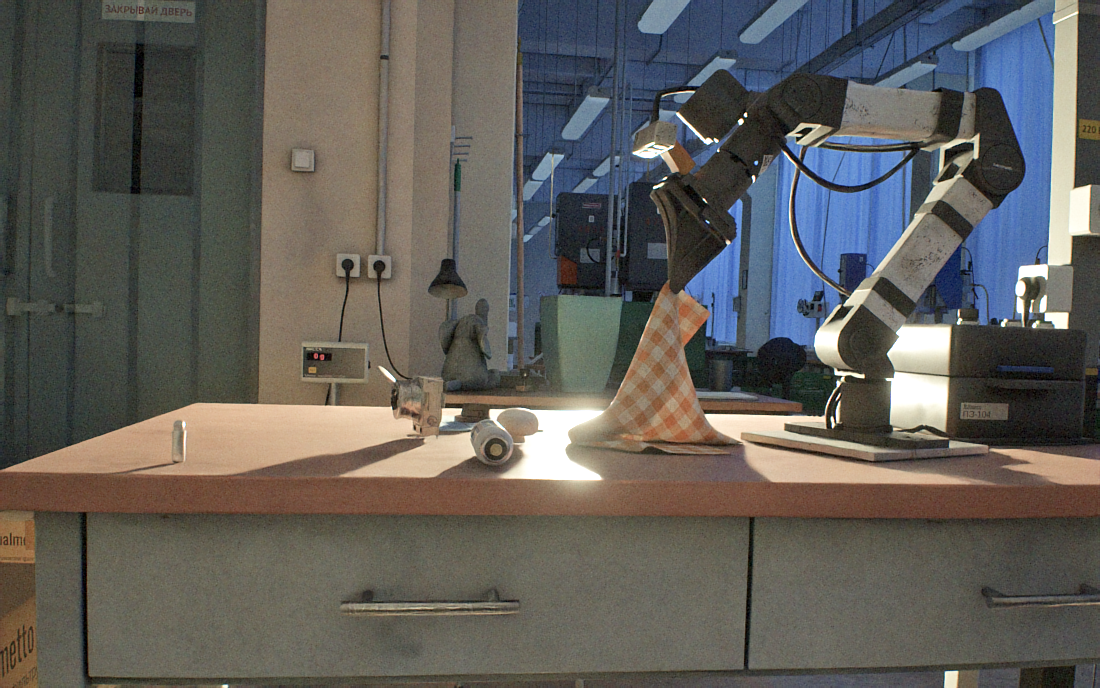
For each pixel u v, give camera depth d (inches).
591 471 34.31
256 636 32.27
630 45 395.69
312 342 117.27
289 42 119.91
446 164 123.35
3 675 37.56
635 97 582.24
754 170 42.70
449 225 154.12
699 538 34.23
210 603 32.01
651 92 582.67
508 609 31.65
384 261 121.14
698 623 34.39
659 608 34.16
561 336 105.42
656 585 34.10
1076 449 47.20
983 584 35.86
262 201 120.46
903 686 100.28
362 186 122.04
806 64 377.96
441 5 122.24
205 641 32.05
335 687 95.07
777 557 34.67
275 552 32.21
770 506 33.30
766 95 42.17
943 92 43.20
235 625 32.16
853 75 423.52
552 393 106.39
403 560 32.82
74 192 120.06
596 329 106.49
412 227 123.16
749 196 648.19
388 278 122.50
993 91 42.97
